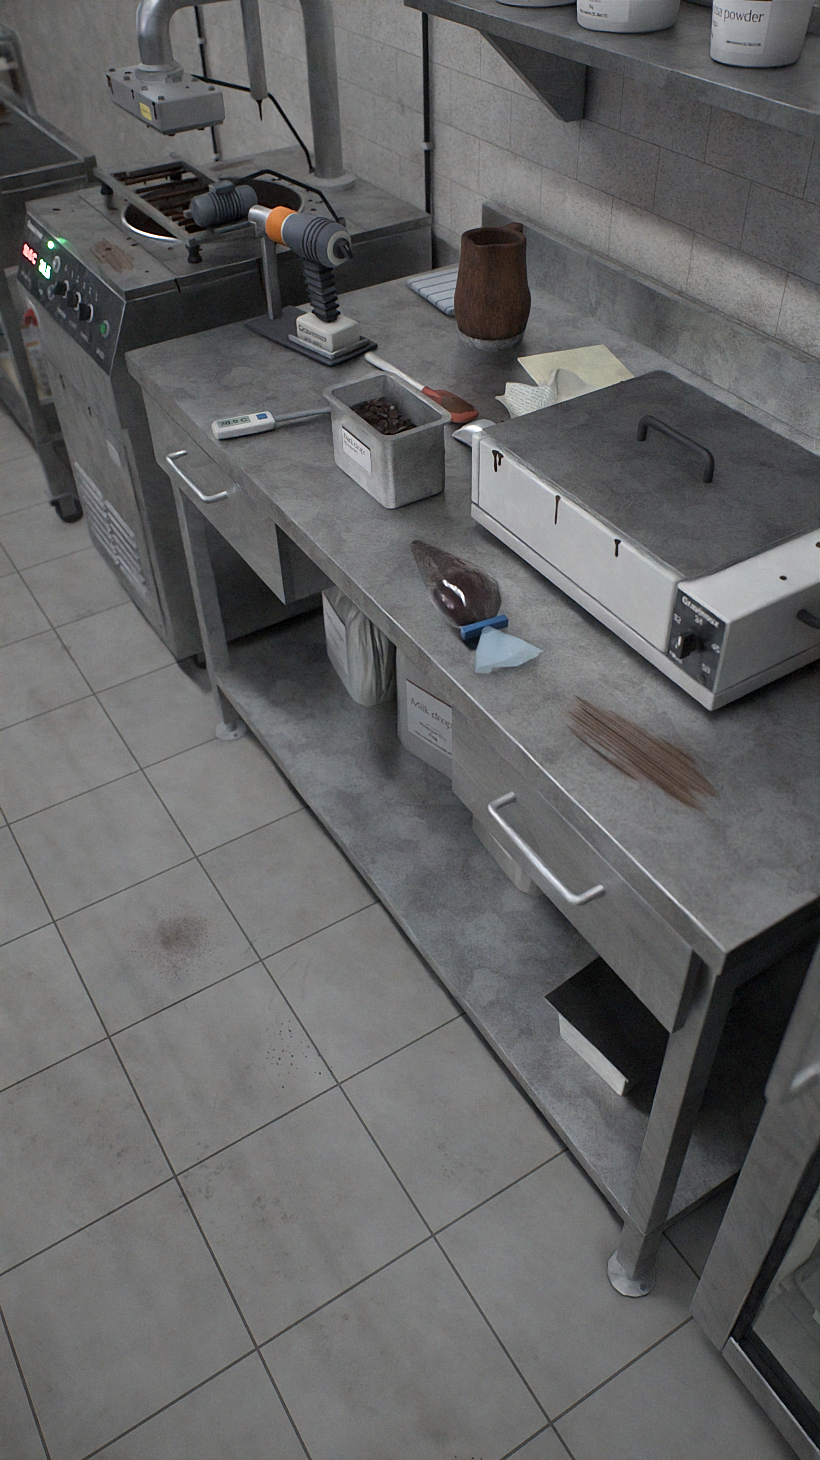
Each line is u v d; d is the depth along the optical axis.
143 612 2.721
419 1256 1.704
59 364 2.483
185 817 2.374
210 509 1.883
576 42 1.455
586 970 1.712
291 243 1.841
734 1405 1.547
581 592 1.367
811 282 1.611
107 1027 2.008
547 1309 1.644
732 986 1.146
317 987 2.058
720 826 1.127
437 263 2.435
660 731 1.230
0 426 3.650
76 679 2.713
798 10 1.287
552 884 1.190
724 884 1.074
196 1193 1.784
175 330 2.127
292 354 1.937
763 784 1.168
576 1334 1.619
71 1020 2.021
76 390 2.426
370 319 2.033
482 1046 1.961
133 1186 1.795
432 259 2.446
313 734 2.259
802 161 1.548
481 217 2.234
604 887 1.178
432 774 2.168
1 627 2.870
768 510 1.285
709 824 1.129
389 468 1.521
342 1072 1.932
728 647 1.175
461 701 1.302
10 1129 1.871
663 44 1.423
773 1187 1.116
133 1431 1.544
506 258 1.816
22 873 2.274
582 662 1.318
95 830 2.354
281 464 1.667
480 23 1.602
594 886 1.197
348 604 2.170
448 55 2.128
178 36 3.129
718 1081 1.684
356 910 2.184
